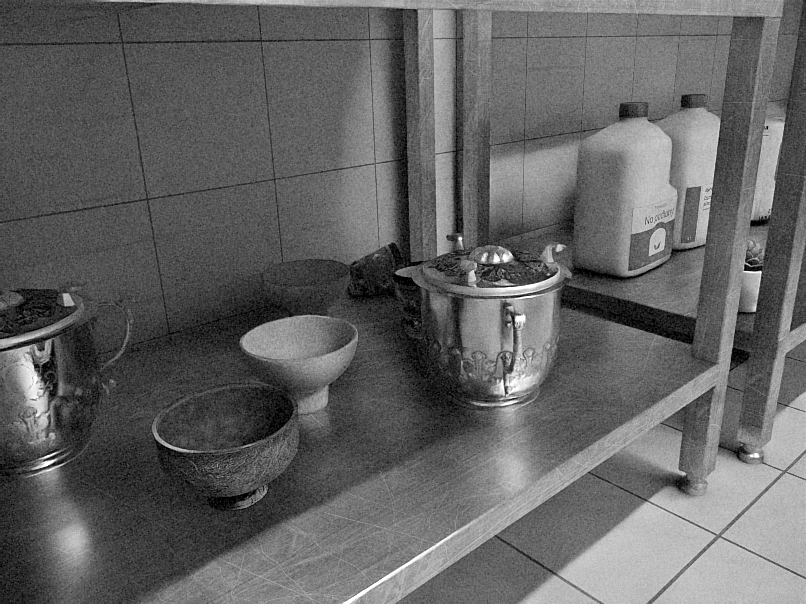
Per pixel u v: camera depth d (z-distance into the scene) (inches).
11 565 21.31
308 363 27.34
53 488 25.15
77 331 25.70
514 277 27.41
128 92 34.59
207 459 21.27
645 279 45.71
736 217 30.73
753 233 55.97
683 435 35.58
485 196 50.13
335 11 41.34
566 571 31.20
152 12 34.44
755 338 36.62
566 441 27.04
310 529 22.48
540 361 28.47
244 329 39.52
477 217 50.12
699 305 33.12
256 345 30.59
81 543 22.19
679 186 50.28
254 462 21.76
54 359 24.76
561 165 59.80
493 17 50.16
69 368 25.41
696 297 42.11
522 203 57.49
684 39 68.23
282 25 39.27
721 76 75.06
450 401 30.41
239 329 39.54
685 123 49.93
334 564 20.89
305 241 43.87
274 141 40.70
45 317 24.96
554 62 55.90
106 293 36.26
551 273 28.25
